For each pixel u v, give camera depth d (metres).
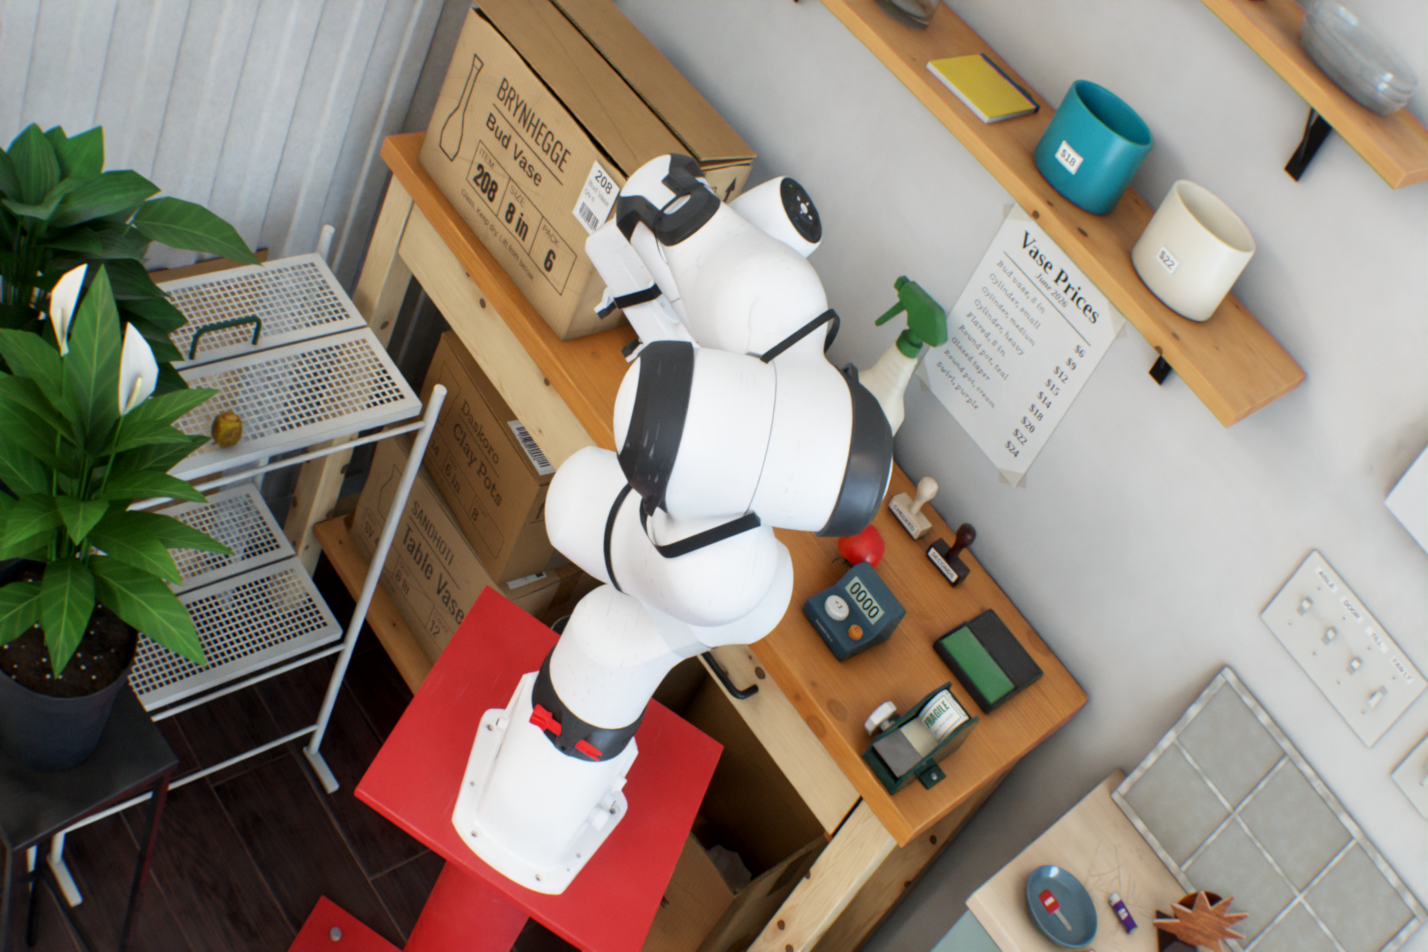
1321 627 1.727
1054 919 1.729
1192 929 1.768
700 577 1.151
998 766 1.810
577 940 1.519
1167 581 1.878
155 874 2.208
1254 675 1.811
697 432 1.082
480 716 1.654
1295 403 1.706
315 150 2.156
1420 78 1.514
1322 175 1.623
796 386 1.108
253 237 2.185
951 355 2.047
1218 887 1.845
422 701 1.632
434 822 1.536
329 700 2.387
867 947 2.381
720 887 2.026
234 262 2.191
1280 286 1.690
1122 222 1.701
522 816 1.520
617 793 1.655
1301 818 1.779
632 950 1.539
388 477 2.421
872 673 1.820
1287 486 1.733
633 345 1.728
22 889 2.083
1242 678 1.825
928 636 1.913
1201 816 1.857
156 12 1.778
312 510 2.495
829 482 1.102
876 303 2.121
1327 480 1.694
